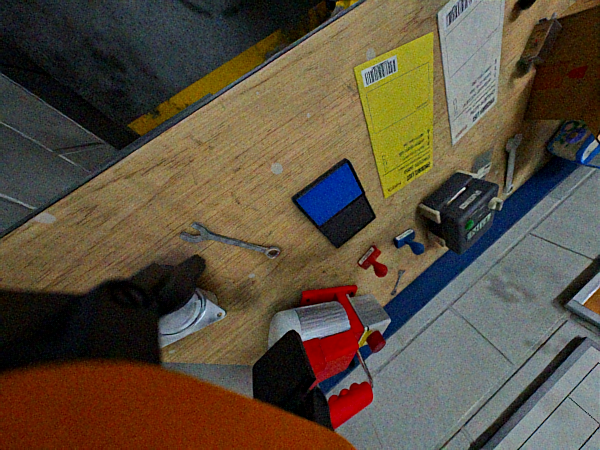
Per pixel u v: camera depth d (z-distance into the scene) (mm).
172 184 185
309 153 238
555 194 654
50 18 498
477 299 553
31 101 431
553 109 405
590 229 543
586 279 478
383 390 512
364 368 320
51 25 504
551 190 655
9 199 289
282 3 695
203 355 329
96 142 512
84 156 449
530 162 636
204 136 179
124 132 648
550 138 616
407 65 241
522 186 707
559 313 459
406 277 611
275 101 193
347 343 316
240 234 248
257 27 694
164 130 164
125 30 562
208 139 181
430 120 310
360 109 242
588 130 531
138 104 647
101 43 554
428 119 306
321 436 51
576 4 327
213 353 339
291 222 278
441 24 236
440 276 623
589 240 527
